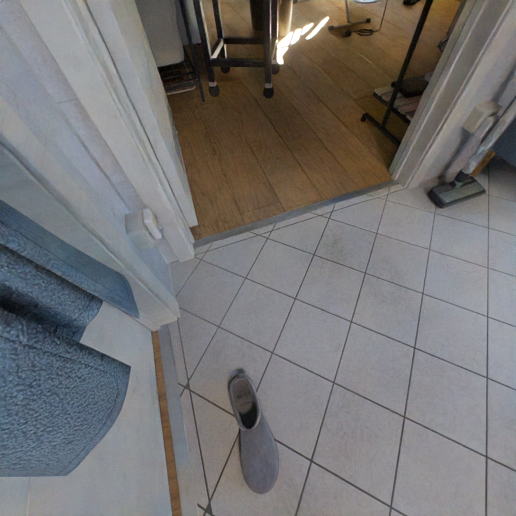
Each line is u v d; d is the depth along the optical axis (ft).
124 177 2.149
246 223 3.587
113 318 2.076
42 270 0.640
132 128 1.878
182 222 3.063
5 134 1.017
